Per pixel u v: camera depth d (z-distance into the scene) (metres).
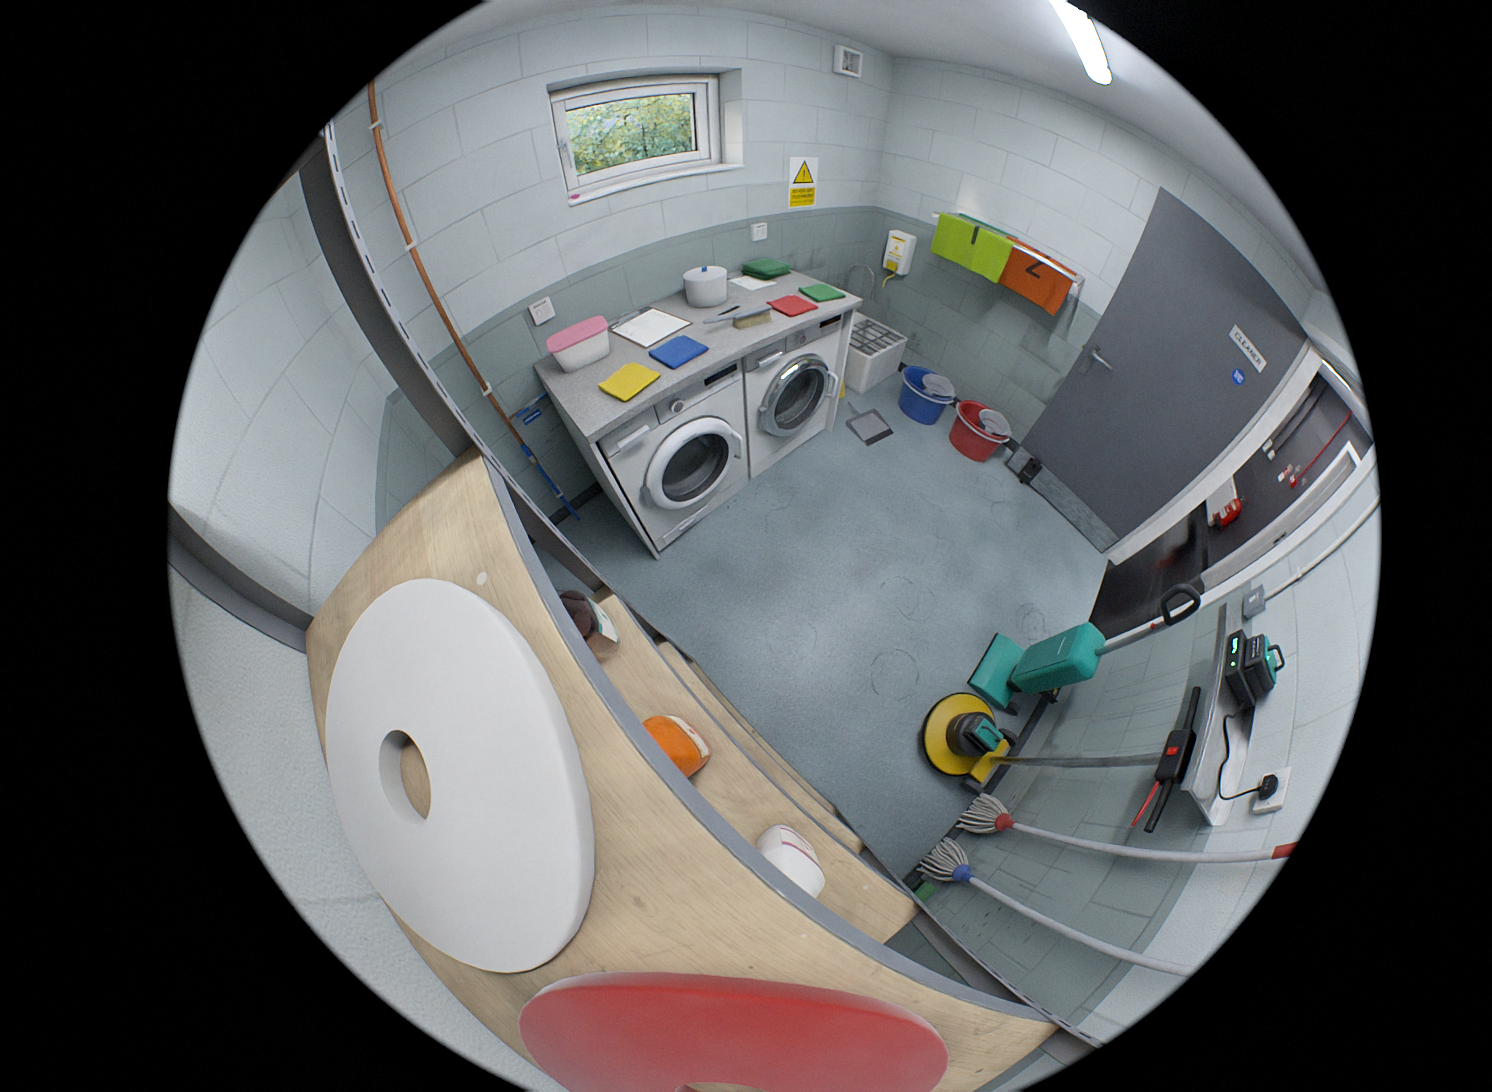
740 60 0.547
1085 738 0.875
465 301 0.763
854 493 1.951
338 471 0.374
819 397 1.789
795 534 1.822
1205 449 0.874
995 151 0.890
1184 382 0.834
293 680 0.124
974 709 1.296
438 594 0.198
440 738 0.148
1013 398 1.925
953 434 2.116
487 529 0.254
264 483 0.140
